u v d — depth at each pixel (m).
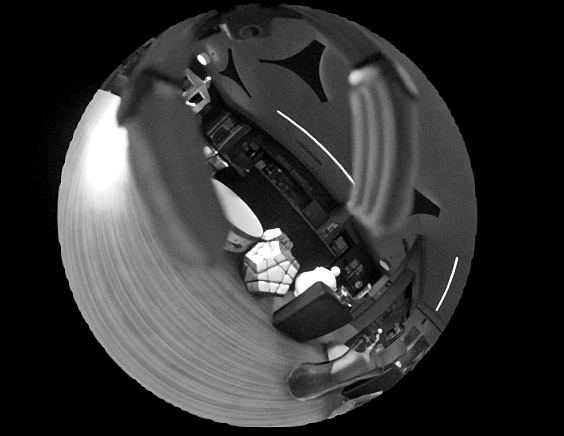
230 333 0.065
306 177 4.241
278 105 2.340
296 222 2.096
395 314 0.947
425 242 0.838
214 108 4.179
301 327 0.099
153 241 0.070
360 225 3.646
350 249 4.158
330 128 1.803
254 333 0.080
